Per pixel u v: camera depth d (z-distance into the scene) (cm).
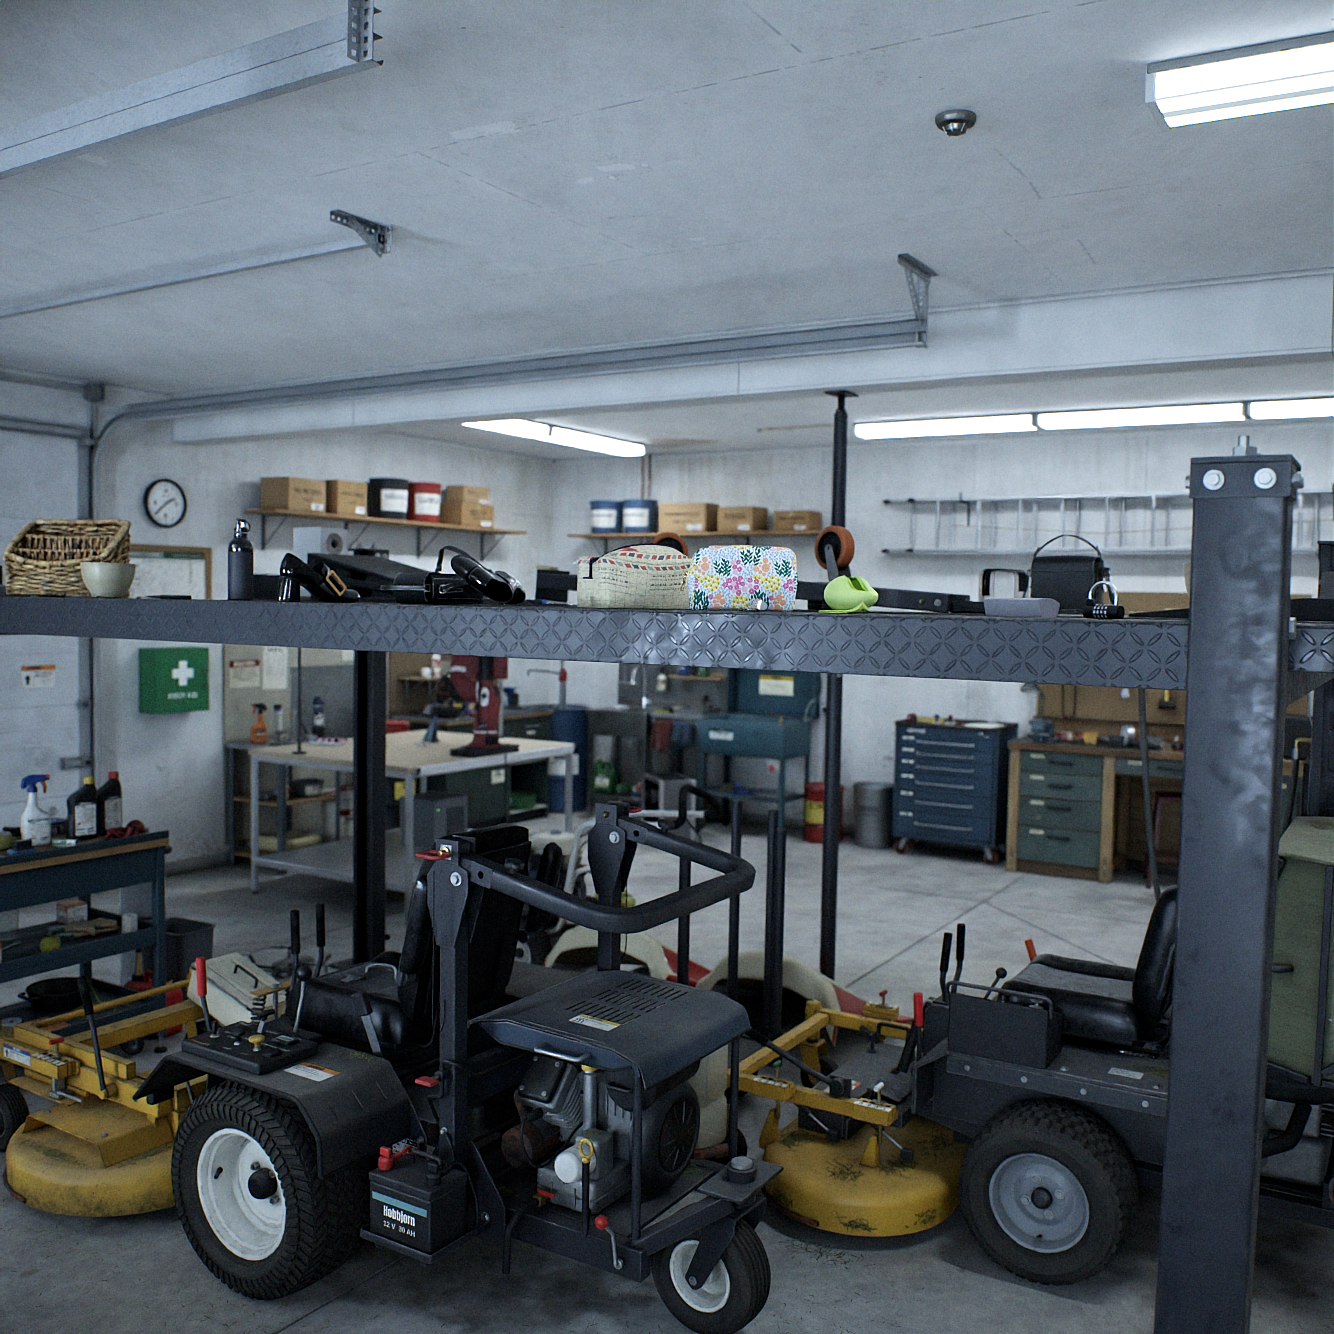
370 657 602.3
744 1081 392.7
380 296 525.1
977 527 913.9
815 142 340.5
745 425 891.5
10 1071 405.0
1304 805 407.2
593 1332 308.0
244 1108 311.7
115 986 507.1
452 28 274.7
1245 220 397.6
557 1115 318.3
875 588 400.2
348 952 638.3
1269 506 179.8
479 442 1014.8
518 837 350.9
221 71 247.6
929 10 262.0
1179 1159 189.2
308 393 639.6
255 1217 327.9
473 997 352.0
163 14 268.2
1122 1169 326.5
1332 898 306.4
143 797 782.4
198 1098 327.0
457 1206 294.2
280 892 764.2
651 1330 309.3
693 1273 304.2
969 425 822.8
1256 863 182.3
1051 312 502.3
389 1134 312.9
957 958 402.1
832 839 575.1
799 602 1007.1
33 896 443.2
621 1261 290.5
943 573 944.3
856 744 985.8
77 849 455.7
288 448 869.4
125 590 389.1
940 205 392.1
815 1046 458.2
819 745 1002.3
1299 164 345.7
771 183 375.0
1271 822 181.2
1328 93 276.5
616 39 279.2
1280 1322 314.2
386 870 727.1
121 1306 312.9
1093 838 832.9
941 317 526.1
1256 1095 183.3
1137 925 720.1
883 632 239.9
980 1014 347.9
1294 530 818.3
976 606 390.5
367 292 518.4
